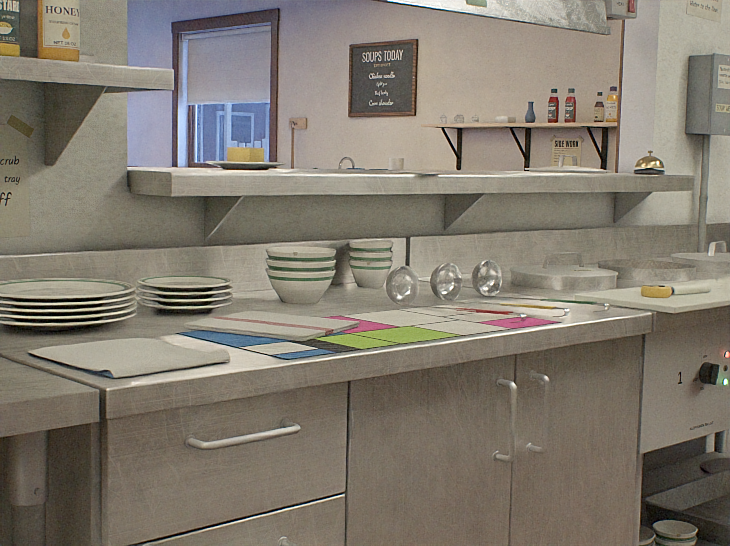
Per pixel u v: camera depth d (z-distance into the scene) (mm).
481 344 1846
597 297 2299
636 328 2148
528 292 2466
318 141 8346
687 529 2645
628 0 3153
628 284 2670
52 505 1503
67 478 1467
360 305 2192
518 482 1977
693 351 2341
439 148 7443
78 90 1952
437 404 1816
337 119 8176
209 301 2017
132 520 1444
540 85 6798
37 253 2053
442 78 7388
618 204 3262
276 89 8660
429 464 1816
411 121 7621
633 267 2992
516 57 6922
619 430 2176
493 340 1865
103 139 2134
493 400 1911
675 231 3463
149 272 2199
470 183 2622
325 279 2182
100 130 2128
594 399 2110
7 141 2004
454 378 1838
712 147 3609
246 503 1568
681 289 2353
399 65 7656
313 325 1853
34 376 1441
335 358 1630
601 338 2073
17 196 2026
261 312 1991
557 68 6697
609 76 6430
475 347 1836
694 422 2370
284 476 1611
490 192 2674
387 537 1766
